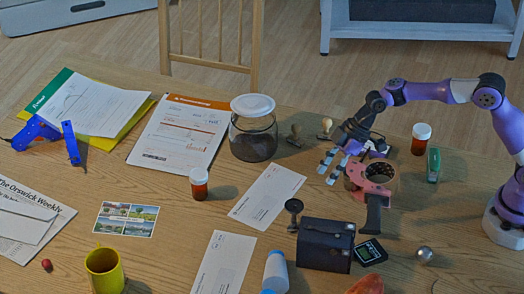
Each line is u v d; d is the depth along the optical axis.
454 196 2.022
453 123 3.315
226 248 1.905
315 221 1.830
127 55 3.639
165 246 1.911
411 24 3.544
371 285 1.741
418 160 2.111
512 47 3.550
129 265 1.872
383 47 3.677
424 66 3.579
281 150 2.139
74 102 2.265
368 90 3.464
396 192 2.005
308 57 3.626
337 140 1.788
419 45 3.686
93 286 1.775
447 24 3.544
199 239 1.926
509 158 3.172
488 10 3.493
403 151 2.135
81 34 3.752
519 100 3.416
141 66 3.583
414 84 1.740
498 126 1.714
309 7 3.901
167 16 2.664
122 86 2.326
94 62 2.404
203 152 2.122
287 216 1.976
